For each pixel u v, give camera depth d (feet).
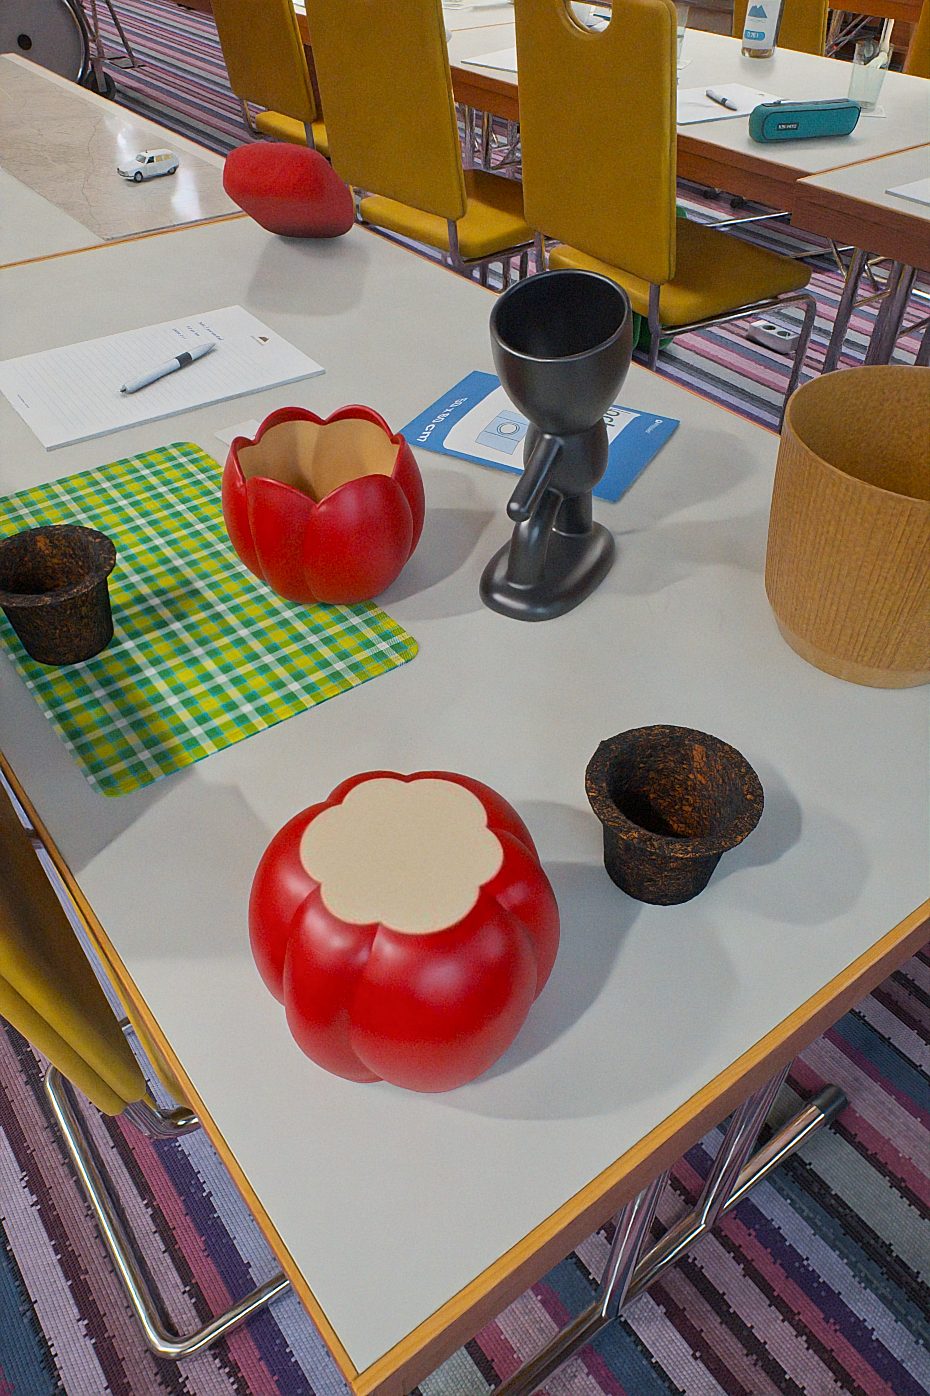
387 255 4.325
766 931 1.810
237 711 2.213
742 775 1.788
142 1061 4.176
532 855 1.516
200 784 2.063
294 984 1.409
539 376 2.080
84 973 2.324
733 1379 3.362
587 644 2.402
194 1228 3.699
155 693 2.254
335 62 6.791
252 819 1.995
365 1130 1.540
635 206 5.839
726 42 7.815
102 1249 3.644
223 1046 1.640
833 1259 3.636
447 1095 1.581
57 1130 3.962
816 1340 3.448
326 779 2.075
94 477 2.939
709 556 2.676
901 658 2.152
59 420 3.175
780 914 1.837
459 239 7.139
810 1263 3.626
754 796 1.750
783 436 2.135
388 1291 1.377
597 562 2.567
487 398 3.238
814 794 2.054
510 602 2.454
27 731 2.173
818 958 1.769
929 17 9.234
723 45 7.727
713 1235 3.693
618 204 5.948
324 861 1.454
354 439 2.589
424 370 3.496
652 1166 1.633
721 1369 3.383
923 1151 3.924
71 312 3.848
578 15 8.010
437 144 6.547
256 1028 1.663
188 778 2.075
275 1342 3.432
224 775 2.081
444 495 2.893
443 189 6.756
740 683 2.303
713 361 9.193
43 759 2.112
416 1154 1.514
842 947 1.786
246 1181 1.484
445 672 2.324
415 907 1.396
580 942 1.790
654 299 6.138
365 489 2.237
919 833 1.980
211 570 2.602
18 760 2.109
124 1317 3.485
